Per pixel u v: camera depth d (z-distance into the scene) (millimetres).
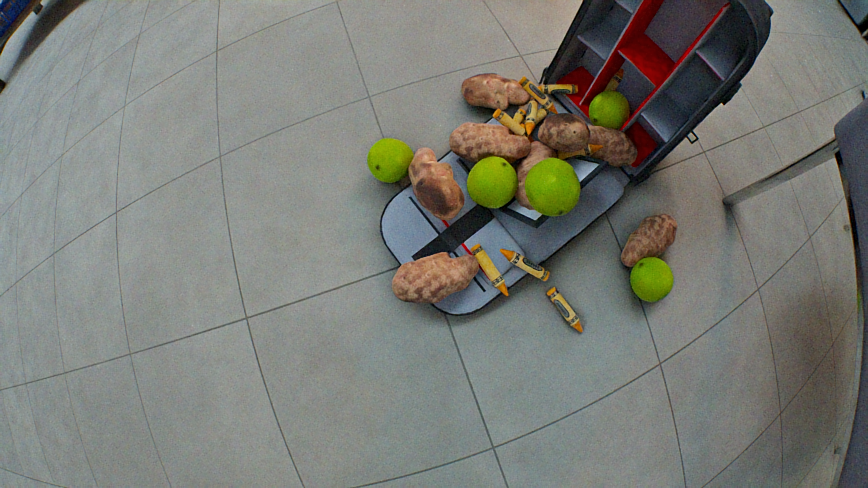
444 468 421
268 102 579
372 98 570
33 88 714
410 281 419
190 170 552
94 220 538
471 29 607
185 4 696
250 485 413
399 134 550
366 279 494
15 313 484
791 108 566
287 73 595
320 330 477
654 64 367
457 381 454
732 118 553
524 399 444
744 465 370
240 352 470
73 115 629
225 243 514
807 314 433
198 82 607
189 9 686
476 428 436
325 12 635
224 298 492
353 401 450
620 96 452
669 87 408
